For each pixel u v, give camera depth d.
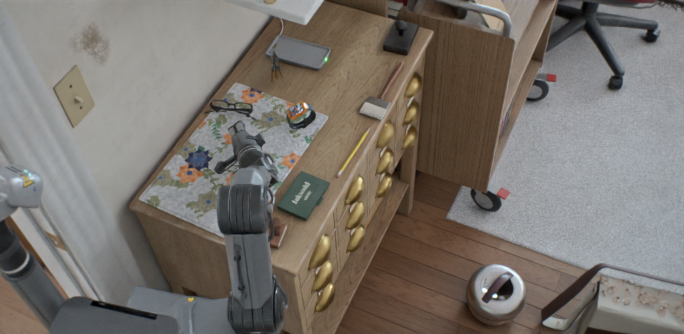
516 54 2.409
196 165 1.702
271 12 1.352
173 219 1.614
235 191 1.264
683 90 2.959
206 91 1.858
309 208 1.600
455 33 2.000
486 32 1.949
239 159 1.567
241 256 1.300
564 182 2.693
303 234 1.578
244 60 1.922
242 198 1.254
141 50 1.539
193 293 2.021
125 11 1.446
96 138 1.494
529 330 2.340
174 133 1.778
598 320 2.096
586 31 3.039
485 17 1.963
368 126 1.765
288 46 1.938
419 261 2.512
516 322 2.359
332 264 1.773
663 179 2.686
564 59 3.092
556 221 2.588
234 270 1.329
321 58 1.906
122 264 1.722
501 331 2.342
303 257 1.543
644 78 3.008
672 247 2.506
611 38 3.163
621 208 2.613
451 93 2.186
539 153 2.781
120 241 1.672
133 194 1.695
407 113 2.050
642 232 2.548
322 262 1.653
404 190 2.457
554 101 2.945
